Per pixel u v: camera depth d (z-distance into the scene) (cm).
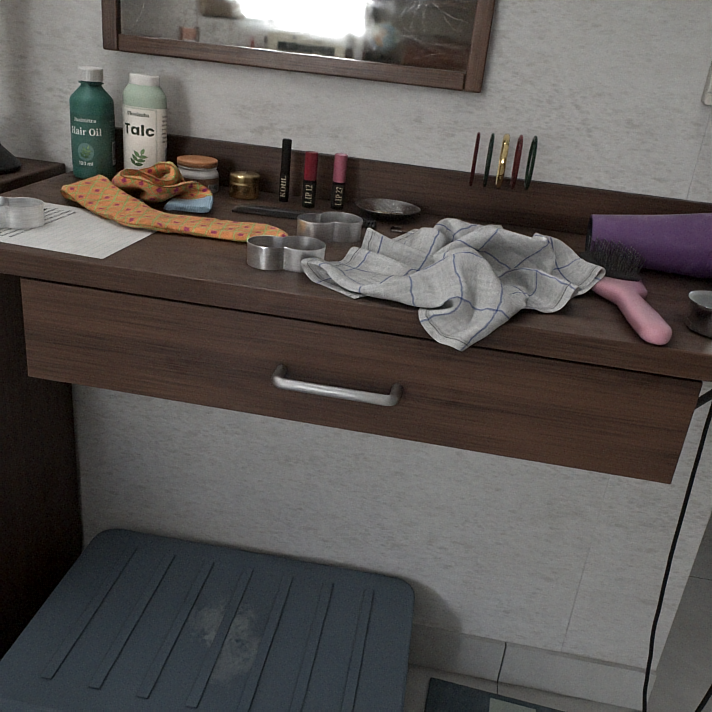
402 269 73.7
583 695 128.8
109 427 124.8
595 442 68.4
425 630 129.0
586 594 122.2
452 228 77.8
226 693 100.3
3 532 107.5
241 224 83.1
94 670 101.5
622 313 69.1
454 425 70.0
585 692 128.5
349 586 121.6
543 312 68.1
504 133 96.8
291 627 112.2
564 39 91.5
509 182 97.5
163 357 72.3
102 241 75.1
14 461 107.4
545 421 68.4
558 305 68.7
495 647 127.9
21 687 97.9
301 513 125.2
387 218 94.0
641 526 115.7
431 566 125.0
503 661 128.8
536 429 68.8
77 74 102.9
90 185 87.3
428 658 131.2
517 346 65.5
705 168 94.6
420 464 117.8
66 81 103.5
